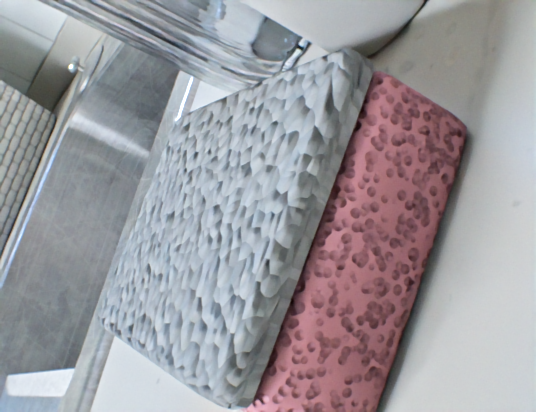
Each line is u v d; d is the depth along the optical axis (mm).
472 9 142
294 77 128
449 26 147
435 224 119
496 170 115
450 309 111
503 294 102
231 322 108
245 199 124
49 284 754
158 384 210
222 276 119
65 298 758
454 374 104
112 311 175
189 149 169
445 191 120
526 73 118
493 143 119
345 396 111
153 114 757
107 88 735
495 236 109
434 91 142
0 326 718
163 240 157
